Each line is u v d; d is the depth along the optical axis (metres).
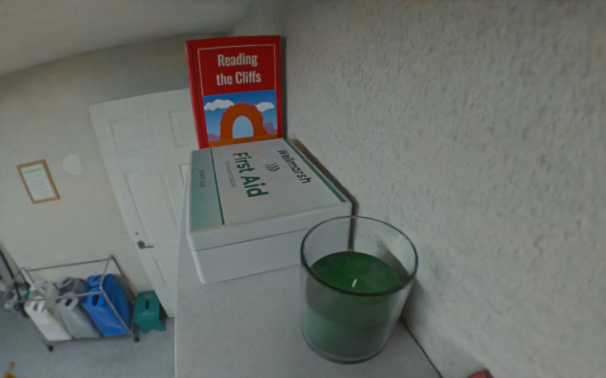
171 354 2.055
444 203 0.164
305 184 0.309
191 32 1.316
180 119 1.560
